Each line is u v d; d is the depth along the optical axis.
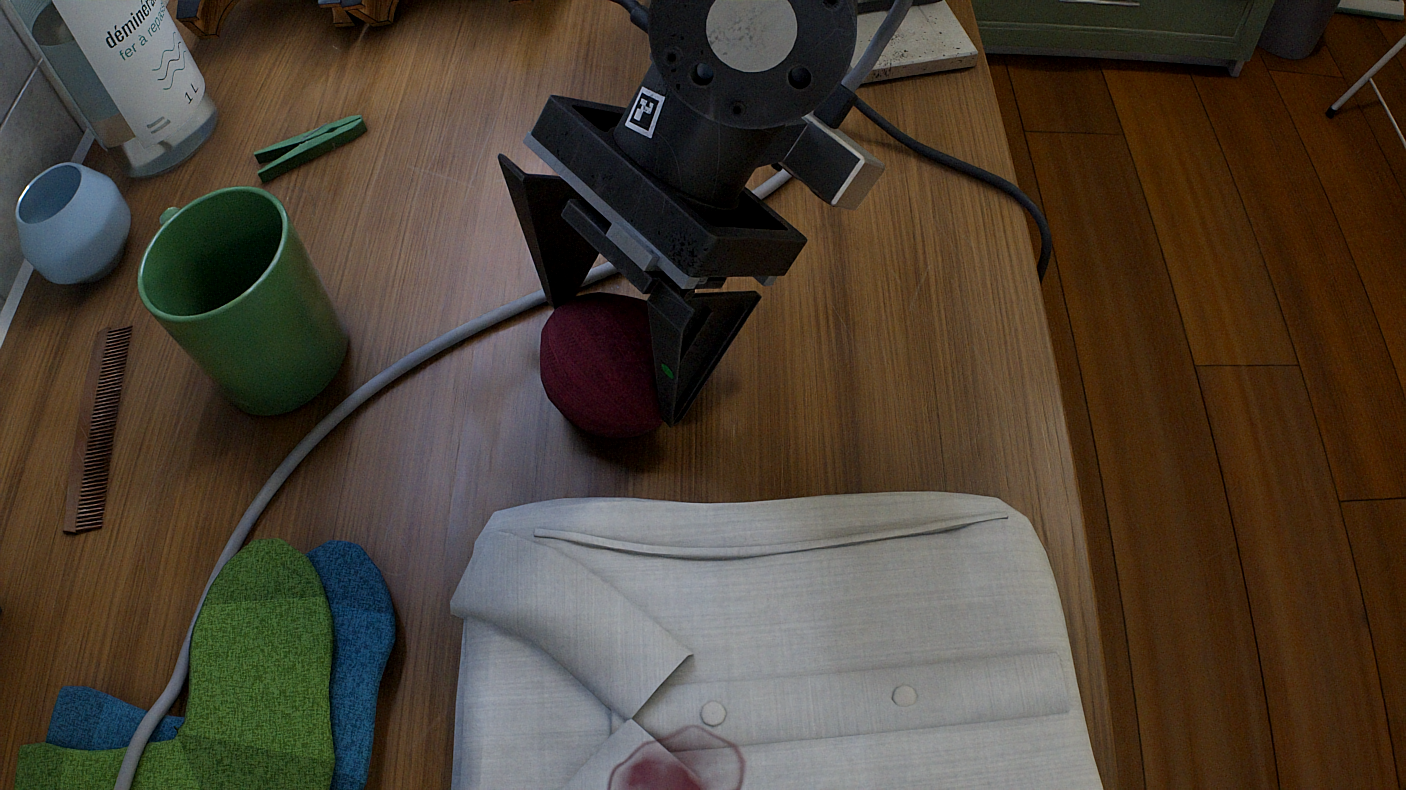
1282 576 1.330
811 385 0.481
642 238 0.363
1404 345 1.517
